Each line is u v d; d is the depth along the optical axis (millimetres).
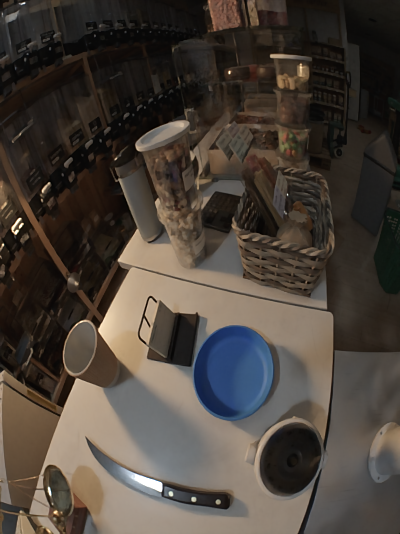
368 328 908
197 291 460
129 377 364
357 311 1014
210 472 229
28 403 439
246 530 146
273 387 293
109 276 1593
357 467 163
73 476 220
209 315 415
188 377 344
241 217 407
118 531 153
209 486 213
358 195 1339
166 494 200
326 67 2384
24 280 1093
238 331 353
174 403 318
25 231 732
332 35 1941
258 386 297
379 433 173
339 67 2317
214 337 353
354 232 1410
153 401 326
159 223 600
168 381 347
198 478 225
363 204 1315
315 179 421
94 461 250
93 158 1174
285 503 159
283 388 286
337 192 1796
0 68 305
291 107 370
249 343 348
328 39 1978
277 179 426
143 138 350
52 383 998
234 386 308
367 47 2727
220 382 319
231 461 234
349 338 939
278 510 155
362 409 235
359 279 1141
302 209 434
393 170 854
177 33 1880
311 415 239
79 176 1179
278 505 161
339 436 229
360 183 1265
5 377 372
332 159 2258
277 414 262
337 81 2415
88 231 1620
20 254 780
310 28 2159
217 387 315
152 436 283
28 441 328
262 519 152
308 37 2320
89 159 1136
